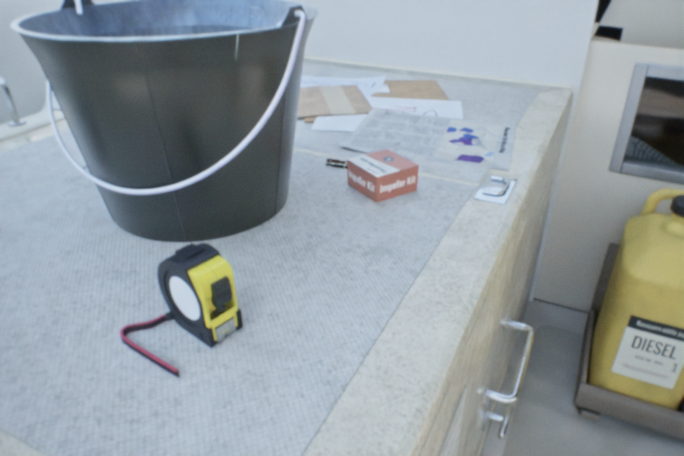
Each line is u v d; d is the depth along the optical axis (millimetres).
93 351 443
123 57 457
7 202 683
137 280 533
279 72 543
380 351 447
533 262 1296
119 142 520
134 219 589
